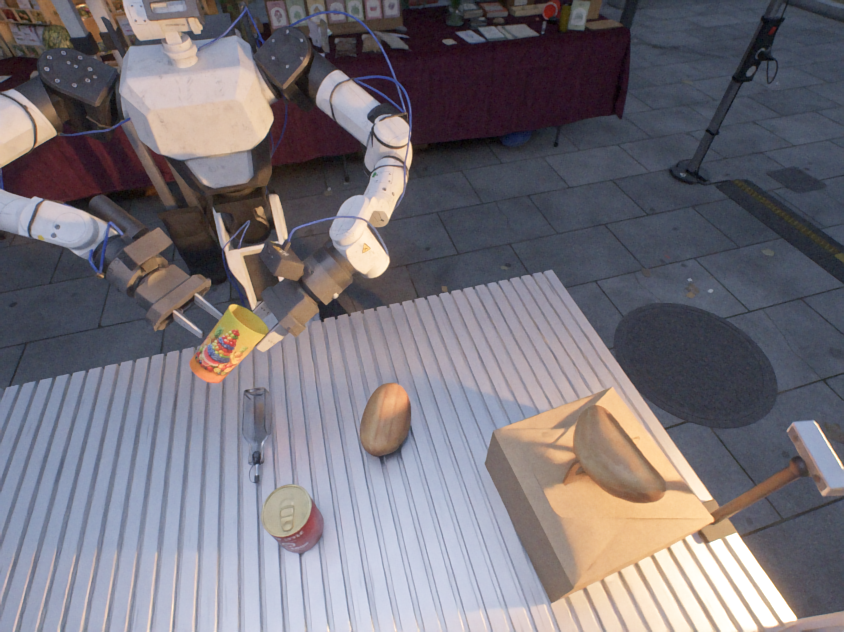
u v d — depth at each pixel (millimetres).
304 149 2450
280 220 1202
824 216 2549
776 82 3824
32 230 692
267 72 899
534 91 2637
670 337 1965
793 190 2722
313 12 2415
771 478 628
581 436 629
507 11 2695
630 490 572
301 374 1011
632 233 2458
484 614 704
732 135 3200
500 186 2781
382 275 2248
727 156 3005
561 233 2466
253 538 770
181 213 1904
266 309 817
